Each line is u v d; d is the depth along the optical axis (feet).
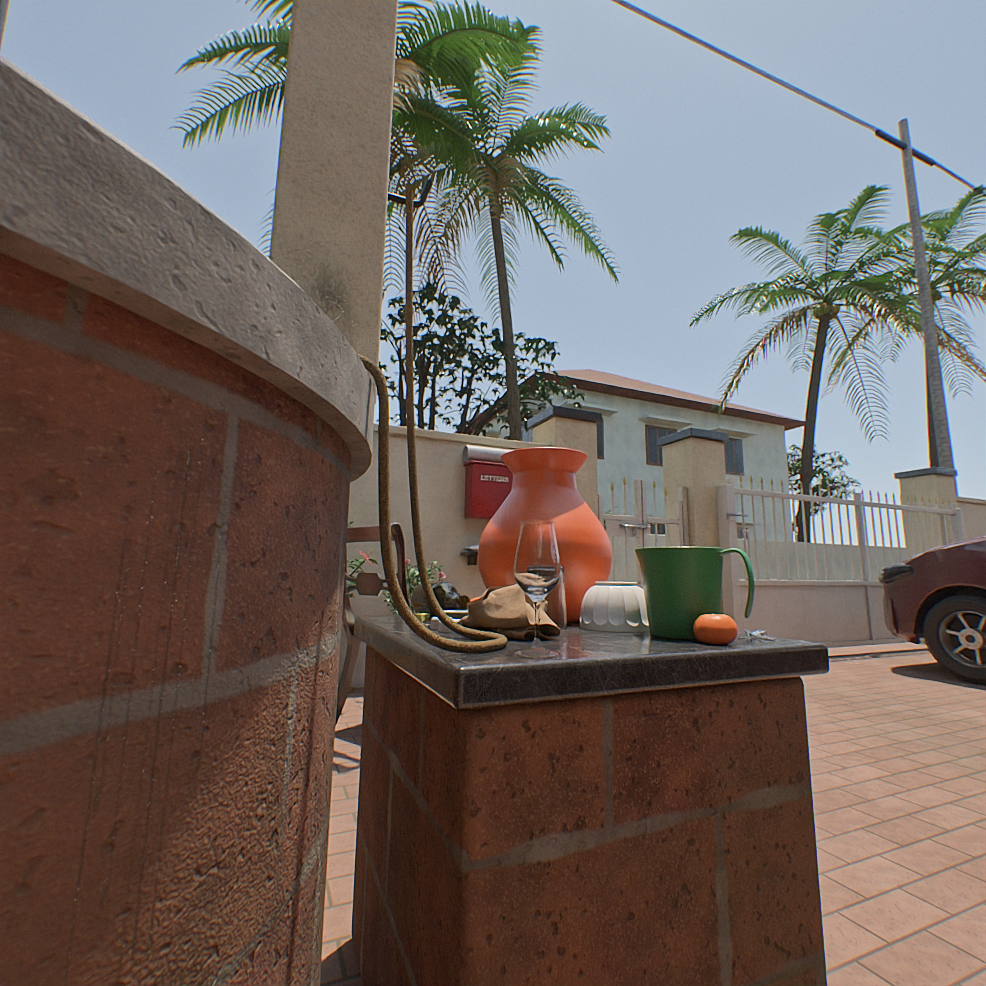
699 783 1.963
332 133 2.450
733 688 2.103
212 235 1.052
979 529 19.339
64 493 0.853
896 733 7.238
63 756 0.834
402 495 10.597
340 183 2.431
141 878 0.945
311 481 1.556
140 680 0.958
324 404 1.499
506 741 1.679
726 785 2.013
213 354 1.144
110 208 0.866
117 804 0.910
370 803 2.832
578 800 1.751
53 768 0.820
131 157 0.901
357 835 3.089
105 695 0.899
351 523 9.149
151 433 0.998
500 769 1.657
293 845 1.448
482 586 11.021
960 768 5.924
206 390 1.122
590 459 12.327
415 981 1.908
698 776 1.966
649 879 1.818
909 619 11.965
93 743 0.877
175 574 1.034
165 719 1.001
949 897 3.519
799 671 2.171
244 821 1.210
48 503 0.833
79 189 0.825
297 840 1.475
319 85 2.458
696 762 1.971
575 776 1.760
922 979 2.795
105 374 0.921
